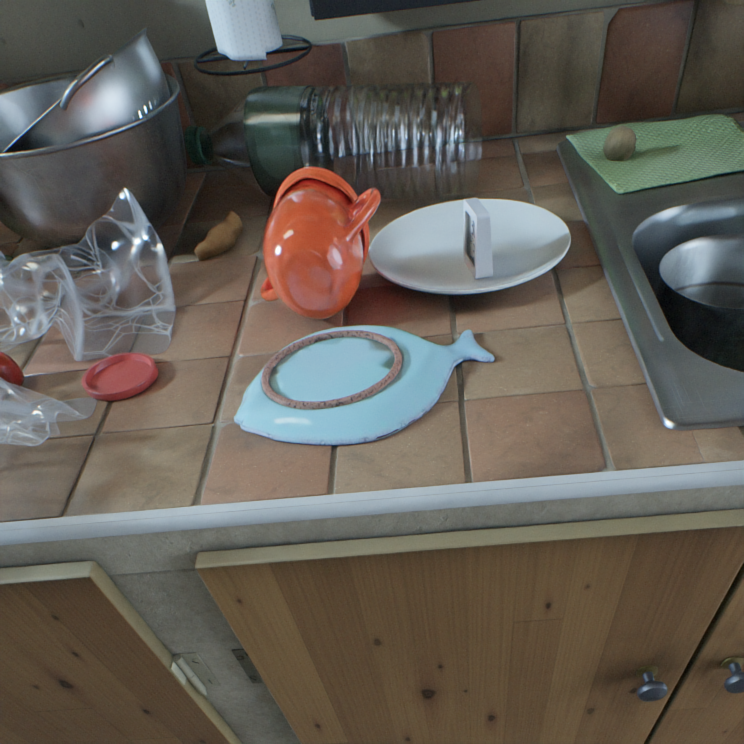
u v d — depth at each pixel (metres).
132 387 0.495
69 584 0.450
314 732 0.676
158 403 0.493
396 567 0.446
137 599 0.496
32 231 0.602
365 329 0.496
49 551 0.446
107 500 0.432
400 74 0.690
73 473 0.452
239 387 0.495
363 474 0.425
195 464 0.446
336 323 0.538
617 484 0.406
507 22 0.658
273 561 0.437
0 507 0.437
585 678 0.593
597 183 0.644
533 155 0.705
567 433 0.431
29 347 0.558
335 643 0.528
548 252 0.553
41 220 0.586
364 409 0.439
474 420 0.448
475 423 0.446
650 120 0.733
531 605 0.490
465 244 0.546
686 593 0.483
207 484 0.433
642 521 0.428
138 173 0.582
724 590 0.481
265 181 0.657
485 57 0.680
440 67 0.686
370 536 0.443
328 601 0.477
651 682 0.562
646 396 0.447
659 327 0.487
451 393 0.468
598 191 0.633
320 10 0.578
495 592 0.474
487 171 0.691
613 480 0.405
